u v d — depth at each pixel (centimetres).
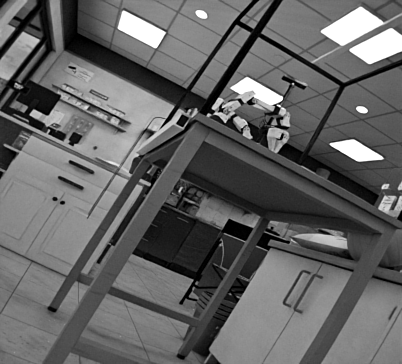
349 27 314.8
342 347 114.9
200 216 640.8
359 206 106.9
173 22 443.7
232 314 184.3
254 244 185.3
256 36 100.4
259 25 100.7
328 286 138.6
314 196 104.4
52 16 436.8
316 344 105.5
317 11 320.9
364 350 106.9
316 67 199.7
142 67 620.5
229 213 653.7
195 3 386.3
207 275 426.4
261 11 353.8
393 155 532.7
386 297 112.4
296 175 103.2
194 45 478.9
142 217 93.1
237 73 505.0
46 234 240.0
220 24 406.6
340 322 105.9
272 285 170.4
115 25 513.2
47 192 242.6
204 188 180.0
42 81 580.3
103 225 168.5
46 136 331.8
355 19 301.5
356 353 108.7
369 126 483.3
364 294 121.0
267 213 185.7
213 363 181.9
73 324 88.4
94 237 167.4
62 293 163.4
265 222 186.9
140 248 549.1
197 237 570.5
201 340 196.5
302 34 361.5
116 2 449.2
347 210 106.9
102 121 603.5
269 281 174.5
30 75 542.4
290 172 102.8
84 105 586.9
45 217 240.9
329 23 322.8
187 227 567.0
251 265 307.6
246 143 98.9
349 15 300.1
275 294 164.3
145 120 620.8
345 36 329.1
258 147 99.7
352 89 418.0
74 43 593.0
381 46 319.3
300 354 128.7
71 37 581.2
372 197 729.5
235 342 167.3
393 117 433.9
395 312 106.6
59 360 87.3
